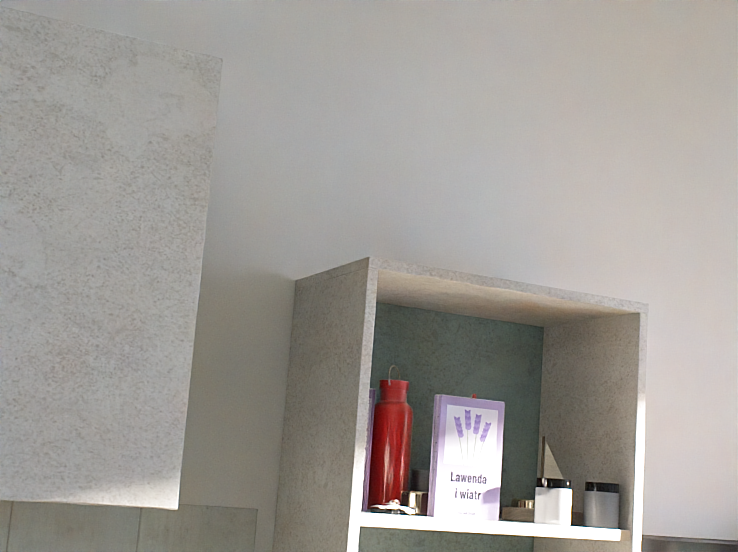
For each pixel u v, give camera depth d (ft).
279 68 6.880
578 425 6.980
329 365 6.125
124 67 5.325
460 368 7.142
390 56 7.235
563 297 6.384
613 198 7.882
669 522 7.742
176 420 5.222
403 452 6.517
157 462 5.159
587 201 7.779
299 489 6.243
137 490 5.103
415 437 6.941
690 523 7.820
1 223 4.989
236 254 6.608
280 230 6.749
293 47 6.940
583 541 6.775
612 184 7.893
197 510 6.293
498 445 6.295
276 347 6.644
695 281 8.113
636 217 7.950
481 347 7.229
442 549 6.926
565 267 7.628
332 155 6.964
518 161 7.568
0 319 4.936
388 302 6.930
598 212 7.809
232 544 6.356
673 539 7.261
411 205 7.165
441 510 6.068
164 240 5.304
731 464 8.047
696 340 8.049
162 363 5.226
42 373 4.985
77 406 5.033
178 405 5.235
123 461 5.092
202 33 6.688
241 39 6.794
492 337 7.275
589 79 7.921
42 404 4.968
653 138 8.109
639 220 7.959
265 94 6.818
